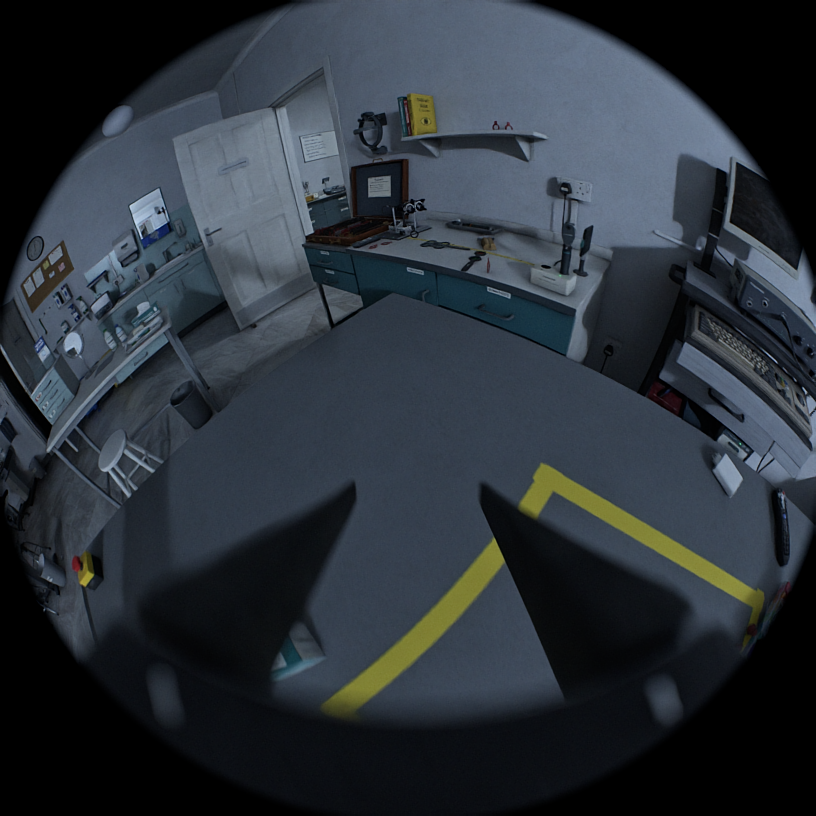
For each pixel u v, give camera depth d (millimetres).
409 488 461
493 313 898
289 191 2074
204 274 2588
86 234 1343
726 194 329
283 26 576
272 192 1977
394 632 312
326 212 2950
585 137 637
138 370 2426
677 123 314
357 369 671
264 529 428
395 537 408
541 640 57
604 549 341
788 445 243
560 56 384
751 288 328
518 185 1000
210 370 2139
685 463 395
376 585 361
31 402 2145
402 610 333
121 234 1772
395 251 1082
